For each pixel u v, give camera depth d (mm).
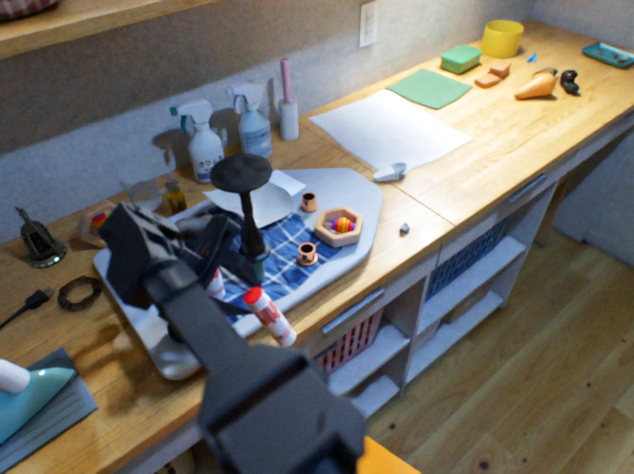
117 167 1092
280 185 1041
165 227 551
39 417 721
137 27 953
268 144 1198
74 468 671
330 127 1318
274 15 1140
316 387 363
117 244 499
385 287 1011
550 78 1371
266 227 978
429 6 1476
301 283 866
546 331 1803
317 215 1002
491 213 1178
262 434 338
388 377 1616
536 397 1613
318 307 867
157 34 986
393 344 1366
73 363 795
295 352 391
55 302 891
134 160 1110
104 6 735
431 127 1305
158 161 1154
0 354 811
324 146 1251
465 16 1621
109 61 954
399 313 1359
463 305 1724
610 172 1887
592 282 1971
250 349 392
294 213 1008
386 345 1364
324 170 1119
